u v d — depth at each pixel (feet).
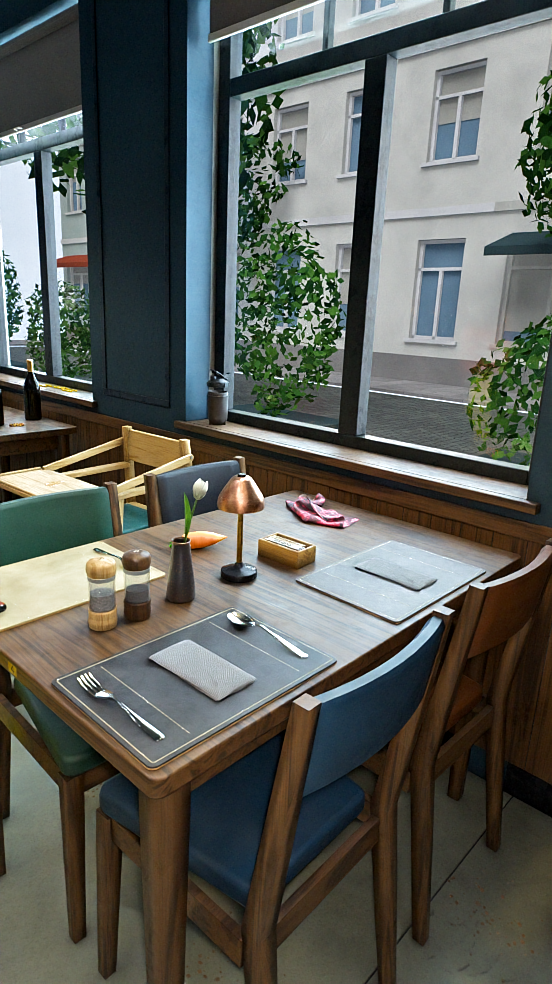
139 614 3.839
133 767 2.647
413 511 6.141
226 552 5.012
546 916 4.744
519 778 5.847
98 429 9.850
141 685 3.174
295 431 7.685
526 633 4.759
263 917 2.925
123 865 5.018
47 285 11.111
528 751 5.747
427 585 4.497
